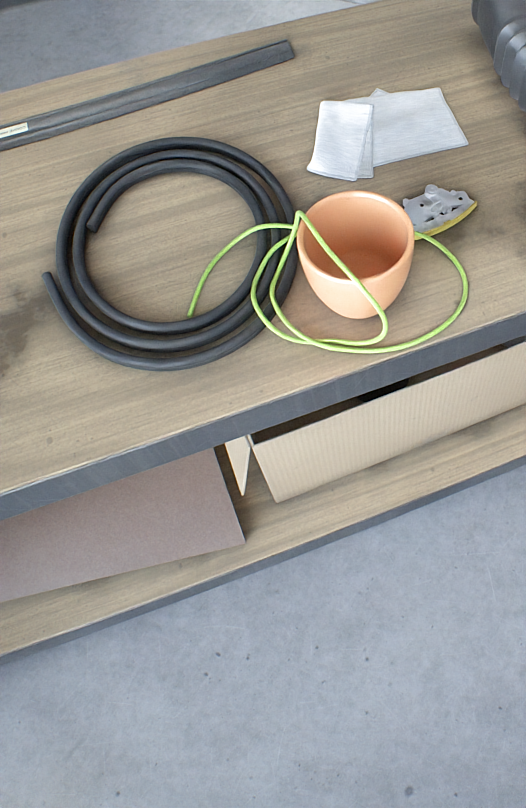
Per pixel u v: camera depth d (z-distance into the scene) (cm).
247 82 101.9
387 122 97.7
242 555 119.1
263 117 98.2
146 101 98.3
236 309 81.4
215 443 78.3
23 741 113.6
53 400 74.3
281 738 116.8
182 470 119.2
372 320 81.4
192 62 103.9
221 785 112.3
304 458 113.4
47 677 119.6
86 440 72.1
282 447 106.7
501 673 124.0
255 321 78.8
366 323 81.1
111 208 88.6
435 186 90.3
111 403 74.5
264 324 79.4
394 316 81.8
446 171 94.1
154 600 114.7
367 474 127.8
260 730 117.3
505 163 95.3
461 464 129.6
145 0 223.5
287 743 116.4
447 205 89.3
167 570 117.1
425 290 83.9
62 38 212.3
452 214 89.0
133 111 97.8
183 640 124.5
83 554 111.6
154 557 113.6
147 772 112.6
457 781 114.3
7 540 110.6
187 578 116.5
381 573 132.8
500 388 124.8
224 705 119.1
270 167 93.2
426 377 138.1
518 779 114.7
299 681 121.9
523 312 83.3
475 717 119.9
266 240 85.3
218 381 76.5
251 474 126.9
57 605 112.8
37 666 120.4
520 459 132.0
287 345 79.2
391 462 129.2
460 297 83.5
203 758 114.3
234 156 92.9
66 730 115.2
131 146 94.4
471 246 87.6
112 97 98.4
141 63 103.5
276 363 77.9
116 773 112.1
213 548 116.1
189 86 100.2
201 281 82.7
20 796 109.0
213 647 124.2
